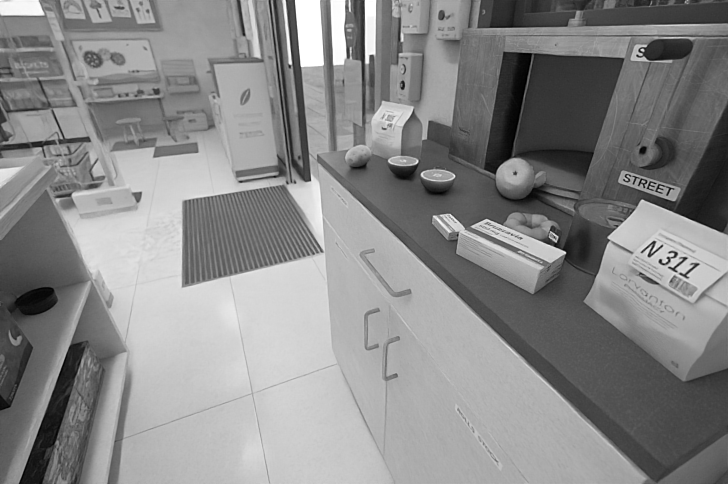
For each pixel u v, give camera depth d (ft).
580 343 1.332
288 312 5.933
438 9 3.173
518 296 1.571
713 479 1.887
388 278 2.459
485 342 1.583
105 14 14.661
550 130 3.083
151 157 13.498
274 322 5.731
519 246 1.675
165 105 16.998
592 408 1.133
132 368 4.969
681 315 1.137
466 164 3.056
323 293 6.356
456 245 1.951
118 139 15.874
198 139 15.736
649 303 1.231
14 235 3.680
